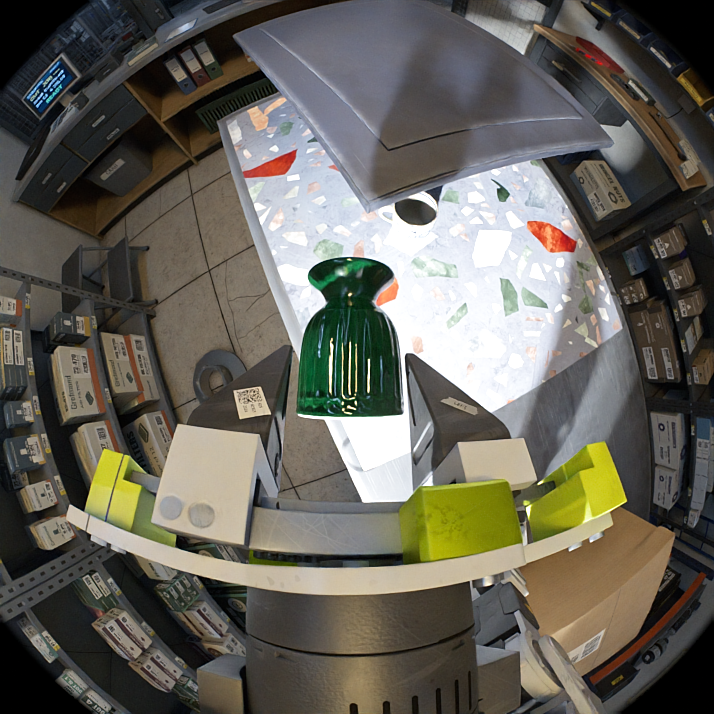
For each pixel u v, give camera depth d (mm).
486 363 413
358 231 434
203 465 58
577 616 197
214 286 1387
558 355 406
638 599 178
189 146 1337
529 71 183
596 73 433
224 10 484
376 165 187
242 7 475
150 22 424
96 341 885
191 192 1435
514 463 68
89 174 972
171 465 56
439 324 420
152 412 1155
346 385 114
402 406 128
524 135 182
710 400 680
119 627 355
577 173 1068
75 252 993
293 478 1319
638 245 1042
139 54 465
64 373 678
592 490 56
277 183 447
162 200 1448
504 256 419
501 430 87
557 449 400
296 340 432
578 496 58
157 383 1260
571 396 402
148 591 834
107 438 802
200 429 64
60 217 993
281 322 1356
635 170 839
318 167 444
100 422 795
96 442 736
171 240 1423
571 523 57
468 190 427
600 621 185
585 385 401
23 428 482
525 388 408
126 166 1151
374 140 188
